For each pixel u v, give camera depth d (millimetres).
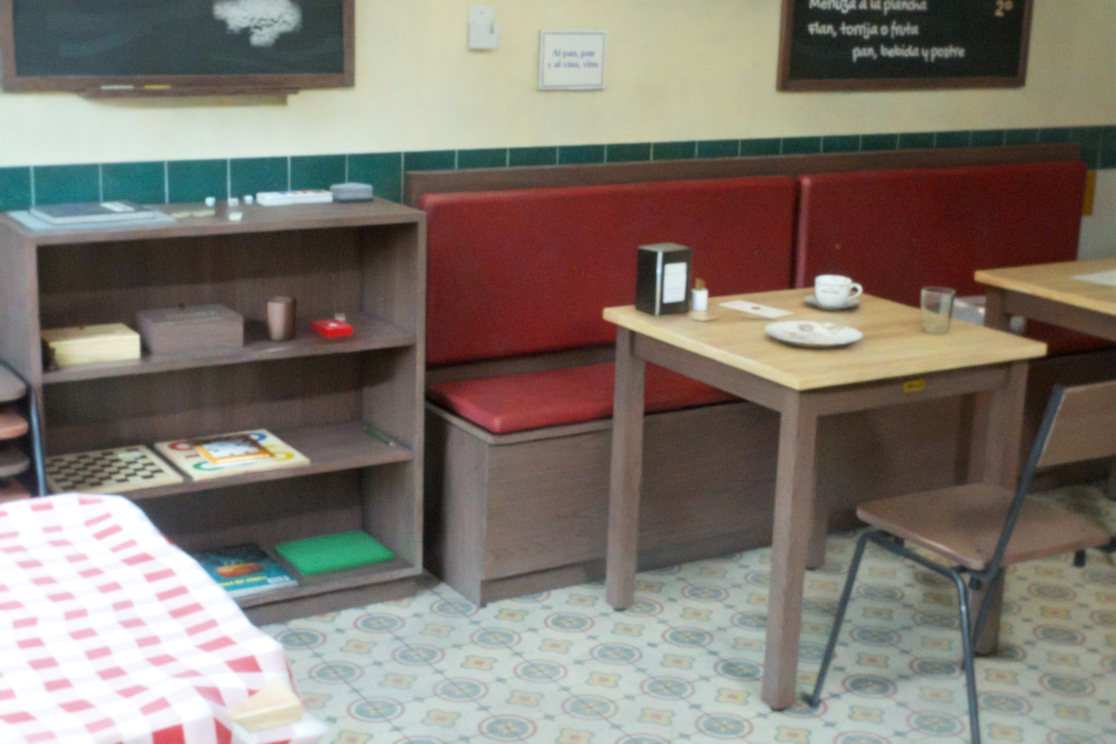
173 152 3674
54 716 1670
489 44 3988
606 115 4263
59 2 3449
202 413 3831
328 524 4079
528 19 4075
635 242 4274
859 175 4643
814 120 4637
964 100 4928
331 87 3839
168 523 3850
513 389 3988
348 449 3815
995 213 4958
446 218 3961
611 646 3689
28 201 3527
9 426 3124
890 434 4442
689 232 4360
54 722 1657
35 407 3196
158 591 1997
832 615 3906
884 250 4751
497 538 3832
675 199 4311
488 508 3798
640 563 4132
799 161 4575
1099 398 2862
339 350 3657
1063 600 4046
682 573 4144
